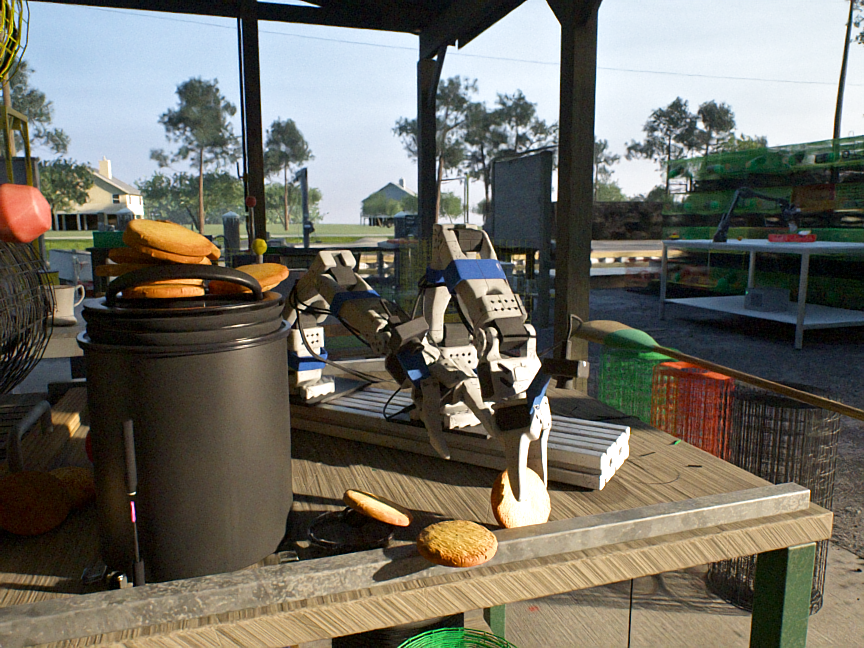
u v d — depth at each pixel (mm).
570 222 3380
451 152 29744
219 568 553
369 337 765
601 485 726
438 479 766
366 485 749
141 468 528
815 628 1765
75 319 1565
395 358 718
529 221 6903
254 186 3805
